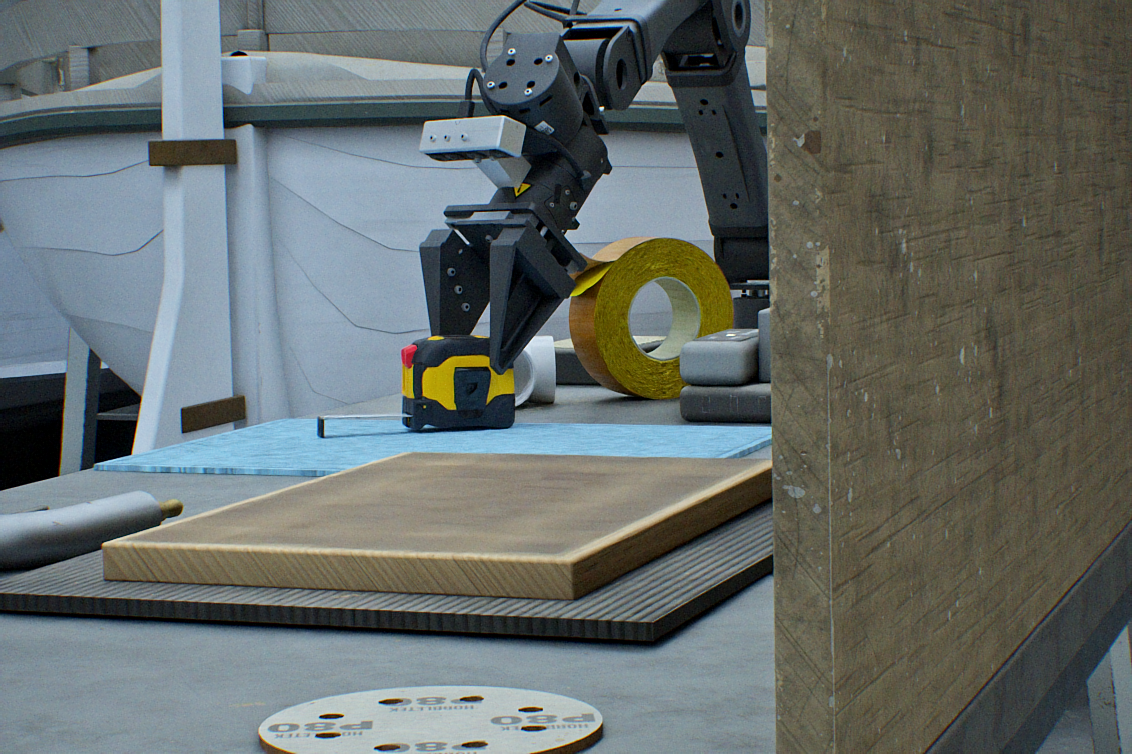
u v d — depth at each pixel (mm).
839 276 739
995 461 983
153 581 1190
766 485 1418
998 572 992
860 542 768
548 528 1205
